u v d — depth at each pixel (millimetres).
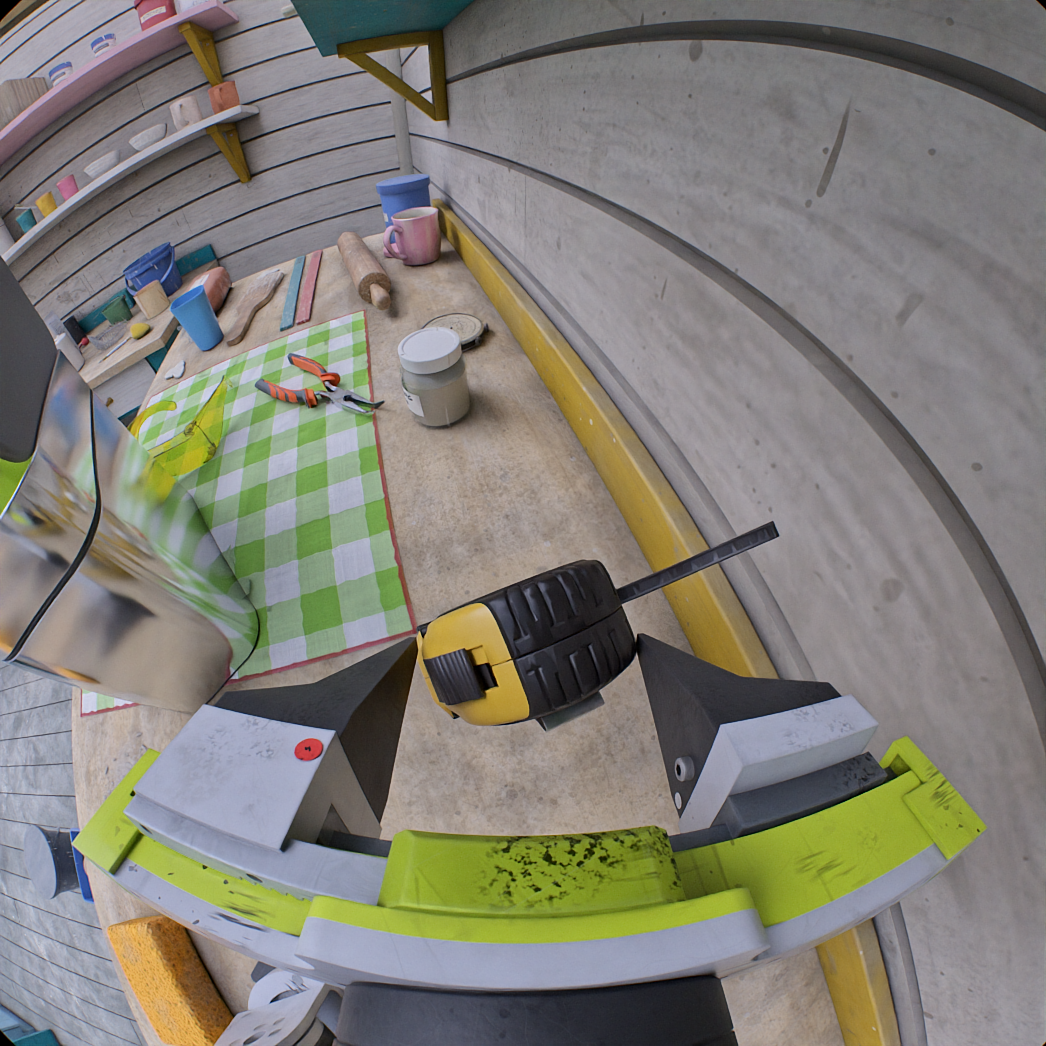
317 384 403
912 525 100
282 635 256
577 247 265
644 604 276
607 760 221
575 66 149
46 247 432
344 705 76
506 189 344
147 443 367
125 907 111
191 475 336
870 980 73
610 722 234
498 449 349
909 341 81
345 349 439
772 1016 100
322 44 233
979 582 75
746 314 148
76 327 673
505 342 439
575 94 168
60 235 445
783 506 167
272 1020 52
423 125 601
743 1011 109
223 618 213
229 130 548
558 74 168
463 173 465
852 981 85
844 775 55
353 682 88
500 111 270
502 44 197
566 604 104
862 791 51
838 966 101
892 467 103
